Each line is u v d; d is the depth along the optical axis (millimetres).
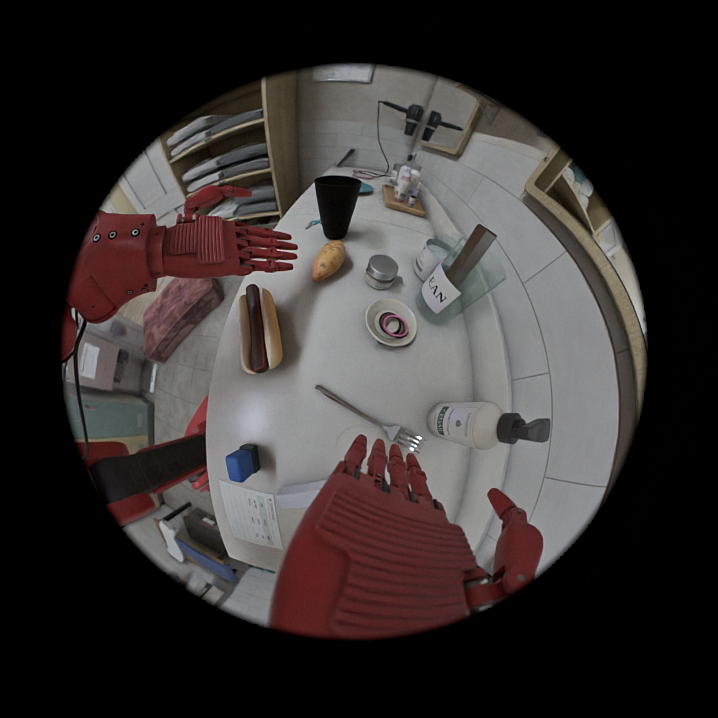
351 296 270
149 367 783
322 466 189
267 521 141
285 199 643
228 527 117
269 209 647
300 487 166
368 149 470
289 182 586
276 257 171
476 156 122
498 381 193
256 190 531
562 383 88
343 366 234
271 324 199
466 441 137
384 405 225
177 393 829
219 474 155
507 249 167
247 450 160
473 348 262
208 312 1046
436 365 254
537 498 60
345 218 249
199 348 971
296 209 347
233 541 105
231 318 231
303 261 282
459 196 248
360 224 344
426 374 247
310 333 242
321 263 234
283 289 259
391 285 289
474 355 258
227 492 146
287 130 249
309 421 206
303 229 316
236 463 126
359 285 279
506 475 130
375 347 248
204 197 69
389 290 284
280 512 153
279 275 267
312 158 528
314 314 252
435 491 189
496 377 199
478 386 237
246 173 372
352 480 64
